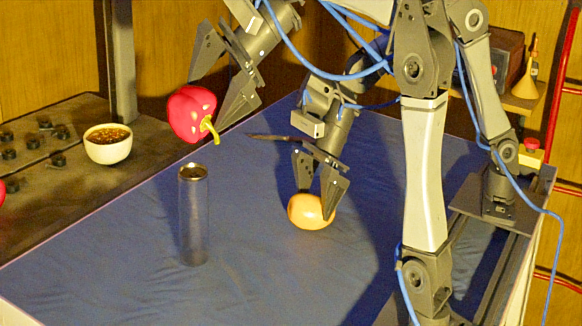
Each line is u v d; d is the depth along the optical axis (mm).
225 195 1428
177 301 1095
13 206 1485
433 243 892
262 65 2816
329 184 1275
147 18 2380
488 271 1229
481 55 1251
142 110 2459
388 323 1016
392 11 840
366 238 1306
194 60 1026
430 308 903
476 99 1308
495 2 2166
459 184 1543
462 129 2355
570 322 2313
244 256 1224
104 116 1979
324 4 982
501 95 1974
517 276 1220
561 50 2085
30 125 1887
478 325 1041
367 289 1156
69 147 1789
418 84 830
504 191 1354
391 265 1227
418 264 899
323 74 983
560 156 2177
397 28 830
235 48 973
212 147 1644
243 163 1573
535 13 2101
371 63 1245
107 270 1160
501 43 1974
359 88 1262
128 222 1306
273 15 976
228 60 2913
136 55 2368
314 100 1262
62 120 1933
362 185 1509
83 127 1897
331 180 1245
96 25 2165
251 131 1748
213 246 1248
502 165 1290
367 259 1240
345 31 2529
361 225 1349
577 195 2003
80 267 1164
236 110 1005
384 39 1244
